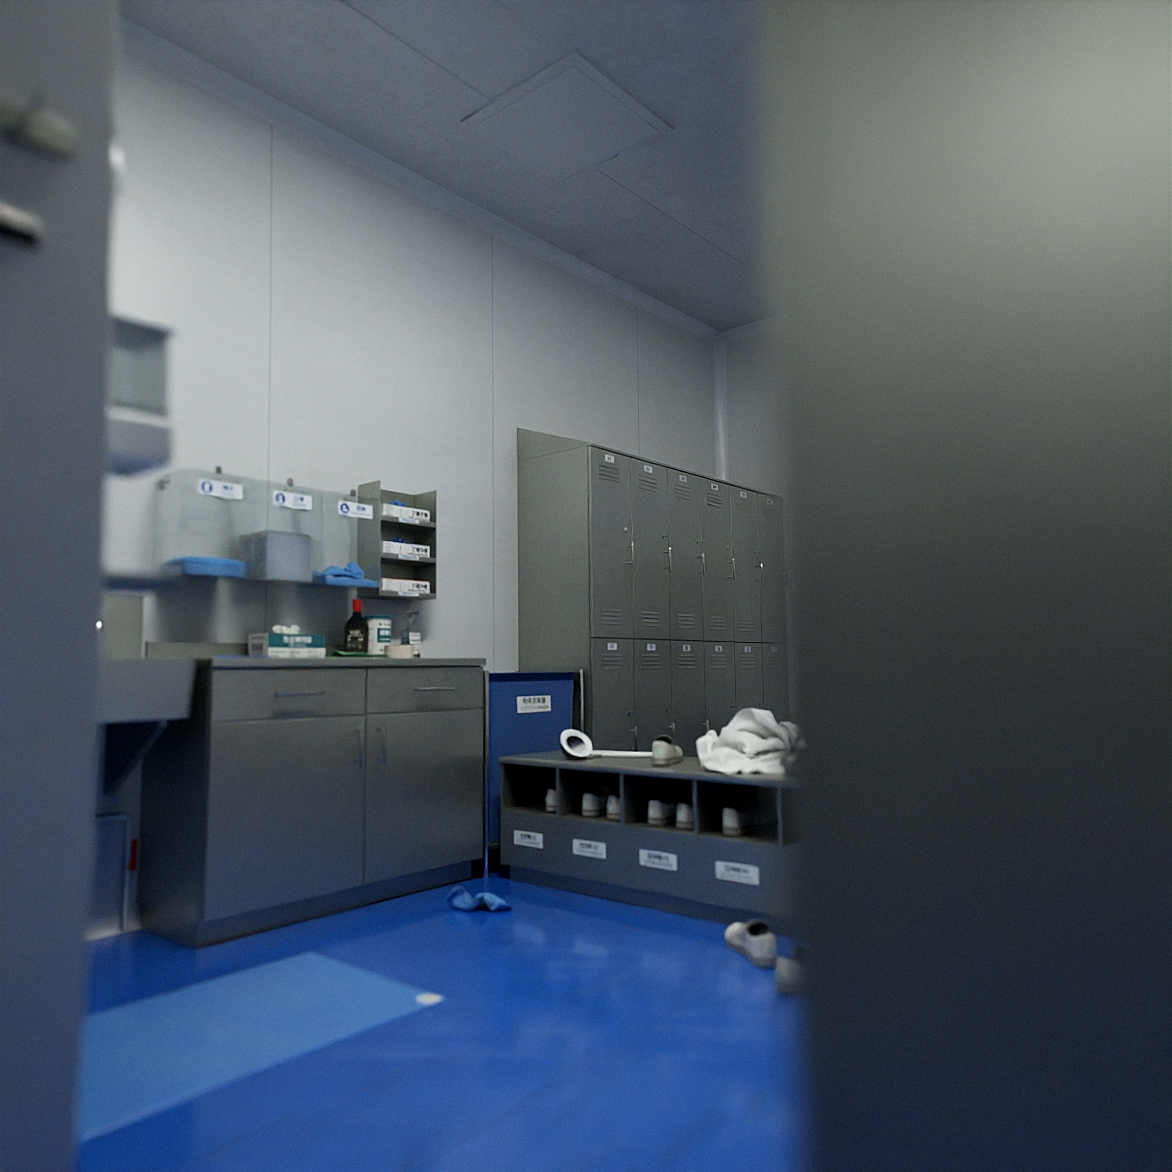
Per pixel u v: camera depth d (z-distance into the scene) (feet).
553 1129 5.210
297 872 9.379
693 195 13.552
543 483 13.921
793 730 1.288
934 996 1.137
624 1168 4.806
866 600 1.223
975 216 1.161
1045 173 1.110
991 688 1.112
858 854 1.210
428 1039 6.482
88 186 4.160
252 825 9.039
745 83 11.030
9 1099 3.703
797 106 1.348
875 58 1.264
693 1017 6.820
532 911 9.820
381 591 11.564
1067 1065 1.039
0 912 3.711
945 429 1.168
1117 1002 1.011
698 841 9.433
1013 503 1.109
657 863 9.756
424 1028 6.680
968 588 1.137
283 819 9.296
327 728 9.752
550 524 13.772
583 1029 6.616
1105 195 1.066
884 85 1.253
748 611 16.501
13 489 3.840
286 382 11.296
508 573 14.026
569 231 14.593
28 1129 3.748
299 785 9.457
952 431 1.162
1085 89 1.088
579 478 13.436
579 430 15.573
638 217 14.176
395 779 10.386
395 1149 5.029
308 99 11.255
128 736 9.086
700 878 9.392
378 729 10.200
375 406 12.306
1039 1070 1.057
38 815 3.831
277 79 10.889
